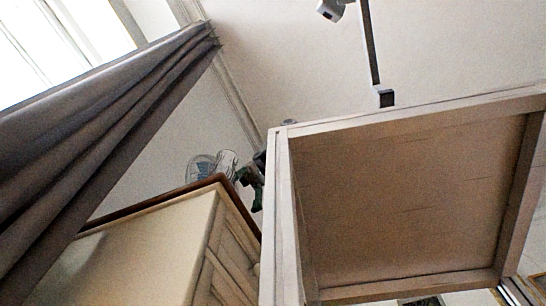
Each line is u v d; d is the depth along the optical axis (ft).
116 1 5.813
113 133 2.389
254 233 2.328
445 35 7.463
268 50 7.625
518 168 2.074
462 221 2.359
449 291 2.595
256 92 8.174
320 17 7.246
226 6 7.118
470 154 2.054
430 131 1.965
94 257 1.963
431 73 7.935
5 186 1.536
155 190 3.667
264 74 7.930
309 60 7.754
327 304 2.679
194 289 1.431
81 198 1.994
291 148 1.882
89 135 2.153
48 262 1.637
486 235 2.435
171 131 4.539
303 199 2.242
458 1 7.086
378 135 1.839
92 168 2.041
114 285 1.628
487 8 7.164
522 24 7.344
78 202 1.961
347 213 2.313
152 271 1.593
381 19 7.274
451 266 2.620
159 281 1.504
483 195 2.231
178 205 2.082
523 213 2.157
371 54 2.660
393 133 1.833
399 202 2.261
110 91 2.550
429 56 7.716
